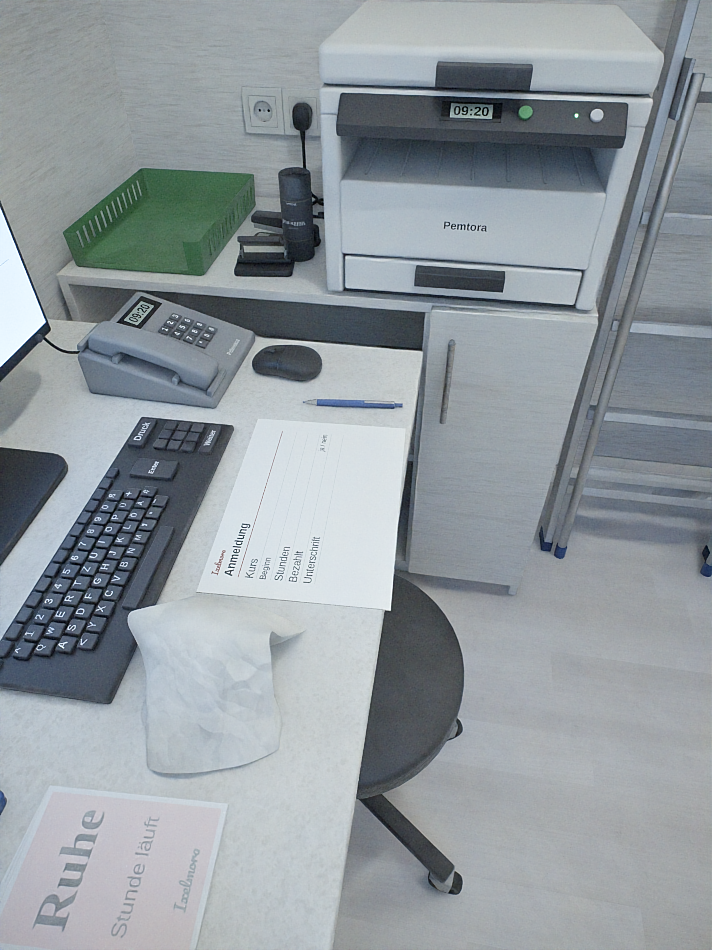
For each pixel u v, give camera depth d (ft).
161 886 1.535
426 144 3.422
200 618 1.781
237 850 1.605
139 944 1.451
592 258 3.082
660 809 3.892
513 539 4.505
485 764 4.095
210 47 3.985
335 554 2.300
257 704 1.715
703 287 4.519
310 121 4.104
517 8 3.317
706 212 4.172
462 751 4.156
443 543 4.663
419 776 4.042
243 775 1.739
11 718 1.861
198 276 3.640
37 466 2.602
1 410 2.942
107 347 2.838
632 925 3.462
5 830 1.641
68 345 3.350
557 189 2.919
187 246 3.509
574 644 4.731
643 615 4.913
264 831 1.636
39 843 1.605
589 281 3.163
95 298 4.002
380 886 3.603
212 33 3.930
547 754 4.139
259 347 3.325
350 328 5.146
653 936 3.426
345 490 2.540
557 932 3.441
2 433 2.820
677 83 3.334
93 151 4.015
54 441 2.778
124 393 2.974
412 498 4.479
